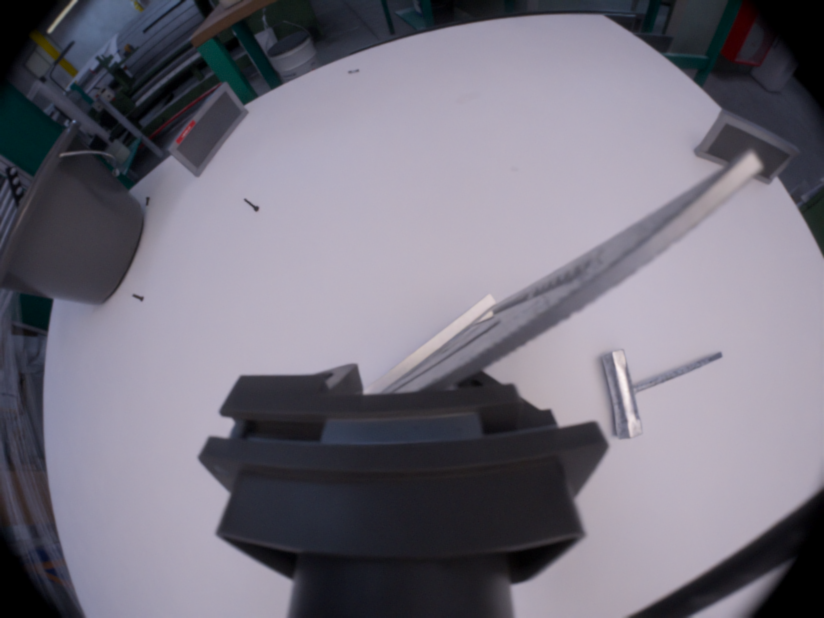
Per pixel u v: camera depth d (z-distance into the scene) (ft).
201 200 1.350
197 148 1.354
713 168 0.821
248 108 1.569
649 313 0.755
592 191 0.912
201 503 0.858
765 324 0.610
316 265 1.042
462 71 1.246
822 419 0.392
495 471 0.192
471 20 2.203
